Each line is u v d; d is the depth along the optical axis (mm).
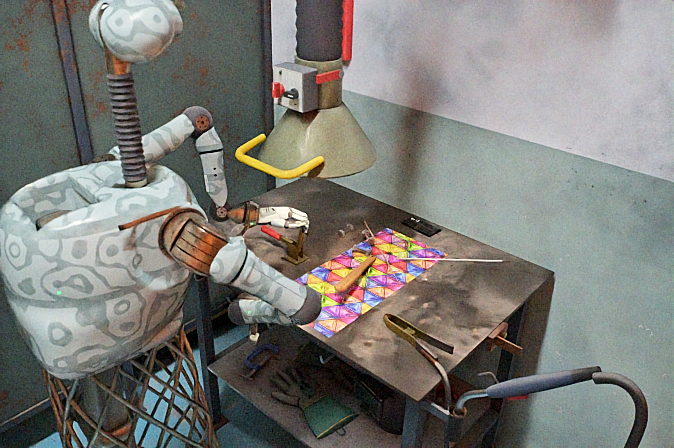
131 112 989
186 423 2259
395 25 1823
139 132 1019
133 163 1028
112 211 939
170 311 1095
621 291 1621
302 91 1181
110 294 961
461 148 1816
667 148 1414
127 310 993
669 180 1436
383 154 2041
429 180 1944
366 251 1750
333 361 2092
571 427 1896
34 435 2181
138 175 1043
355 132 1281
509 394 1163
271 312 1150
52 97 1686
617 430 1782
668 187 1443
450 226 1951
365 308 1539
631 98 1431
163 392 1446
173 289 1061
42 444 2146
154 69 1904
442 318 1512
